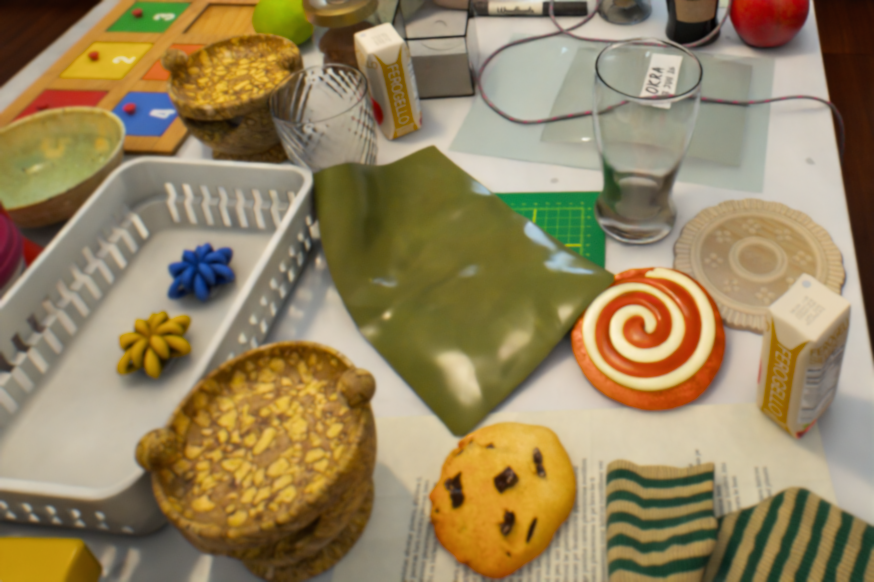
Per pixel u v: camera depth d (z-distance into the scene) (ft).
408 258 2.194
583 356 1.897
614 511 1.614
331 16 2.617
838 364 1.700
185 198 2.267
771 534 1.603
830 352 1.627
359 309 2.037
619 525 1.584
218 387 1.612
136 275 2.184
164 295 2.127
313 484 1.472
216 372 1.608
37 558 1.420
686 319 1.936
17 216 2.344
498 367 1.895
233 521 1.421
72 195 2.392
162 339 1.907
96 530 1.636
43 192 2.586
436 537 1.610
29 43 7.501
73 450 1.790
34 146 2.658
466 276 2.114
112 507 1.513
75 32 3.430
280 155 2.537
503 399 1.867
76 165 2.663
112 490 1.480
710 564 1.559
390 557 1.599
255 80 2.484
